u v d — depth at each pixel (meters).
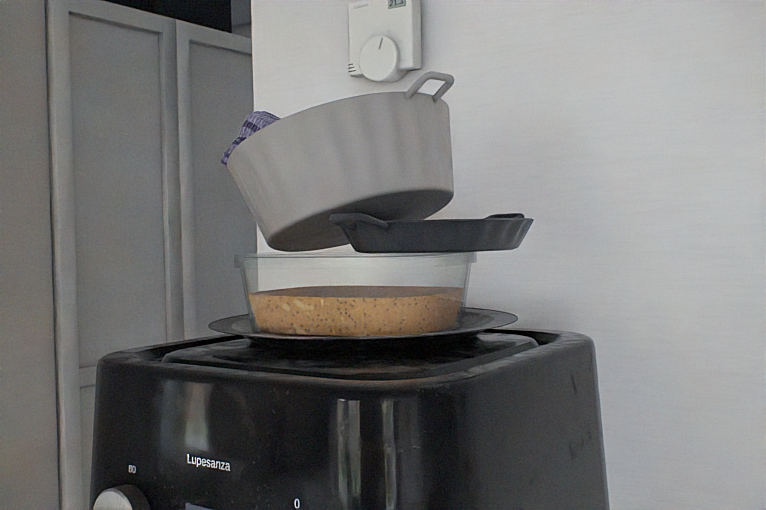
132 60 2.292
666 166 0.743
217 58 2.556
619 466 0.774
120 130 2.258
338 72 0.941
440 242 0.586
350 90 0.933
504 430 0.506
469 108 0.850
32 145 2.051
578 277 0.791
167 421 0.537
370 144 0.620
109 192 2.227
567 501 0.577
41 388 2.066
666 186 0.743
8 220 1.998
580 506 0.596
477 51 0.844
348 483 0.458
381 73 0.869
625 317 0.767
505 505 0.501
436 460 0.459
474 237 0.589
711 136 0.721
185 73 2.434
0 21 1.985
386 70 0.866
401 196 0.641
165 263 2.382
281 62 0.987
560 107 0.796
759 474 0.707
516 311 0.828
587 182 0.784
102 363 0.585
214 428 0.514
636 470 0.765
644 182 0.754
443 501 0.459
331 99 0.948
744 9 0.703
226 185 2.583
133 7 2.350
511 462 0.511
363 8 0.891
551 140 0.802
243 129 0.712
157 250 2.359
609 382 0.777
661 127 0.744
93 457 0.587
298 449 0.476
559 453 0.571
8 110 2.000
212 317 2.531
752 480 0.710
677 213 0.739
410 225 0.583
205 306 2.507
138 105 2.308
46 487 2.075
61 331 2.092
